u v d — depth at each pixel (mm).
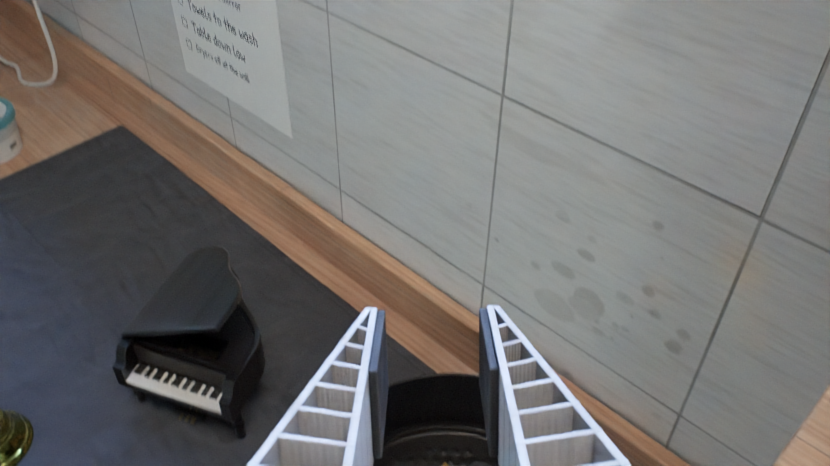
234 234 890
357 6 627
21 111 1097
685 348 542
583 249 570
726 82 422
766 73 403
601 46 471
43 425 692
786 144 414
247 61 803
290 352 754
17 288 824
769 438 525
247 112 864
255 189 903
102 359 749
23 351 758
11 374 736
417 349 758
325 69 706
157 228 899
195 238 885
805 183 417
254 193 910
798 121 403
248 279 832
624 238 534
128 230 895
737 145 436
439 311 728
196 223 905
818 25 372
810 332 460
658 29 437
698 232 485
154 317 659
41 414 701
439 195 670
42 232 894
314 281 830
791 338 472
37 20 1197
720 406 544
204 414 687
